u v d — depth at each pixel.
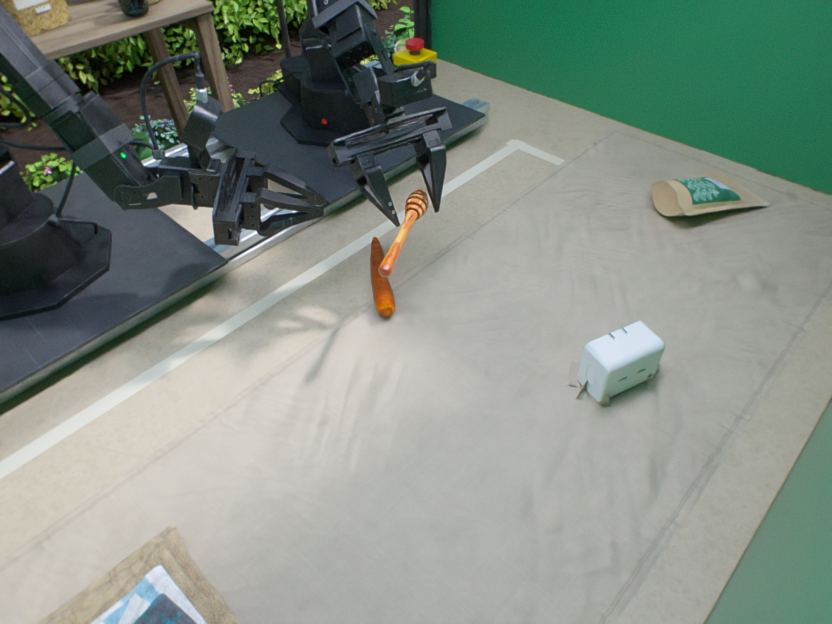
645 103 1.100
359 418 0.680
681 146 1.086
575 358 0.734
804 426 0.658
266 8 3.326
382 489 0.616
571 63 1.161
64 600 0.546
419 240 0.910
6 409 0.703
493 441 0.653
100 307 0.755
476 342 0.758
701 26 0.964
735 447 0.641
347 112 1.025
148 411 0.695
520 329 0.772
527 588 0.542
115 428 0.680
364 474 0.629
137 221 0.885
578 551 0.565
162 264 0.813
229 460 0.645
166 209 0.987
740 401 0.683
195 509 0.606
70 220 0.778
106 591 0.525
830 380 0.701
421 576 0.553
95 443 0.666
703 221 0.924
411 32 2.452
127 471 0.639
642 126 1.128
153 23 1.500
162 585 0.509
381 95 0.625
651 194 0.979
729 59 0.962
